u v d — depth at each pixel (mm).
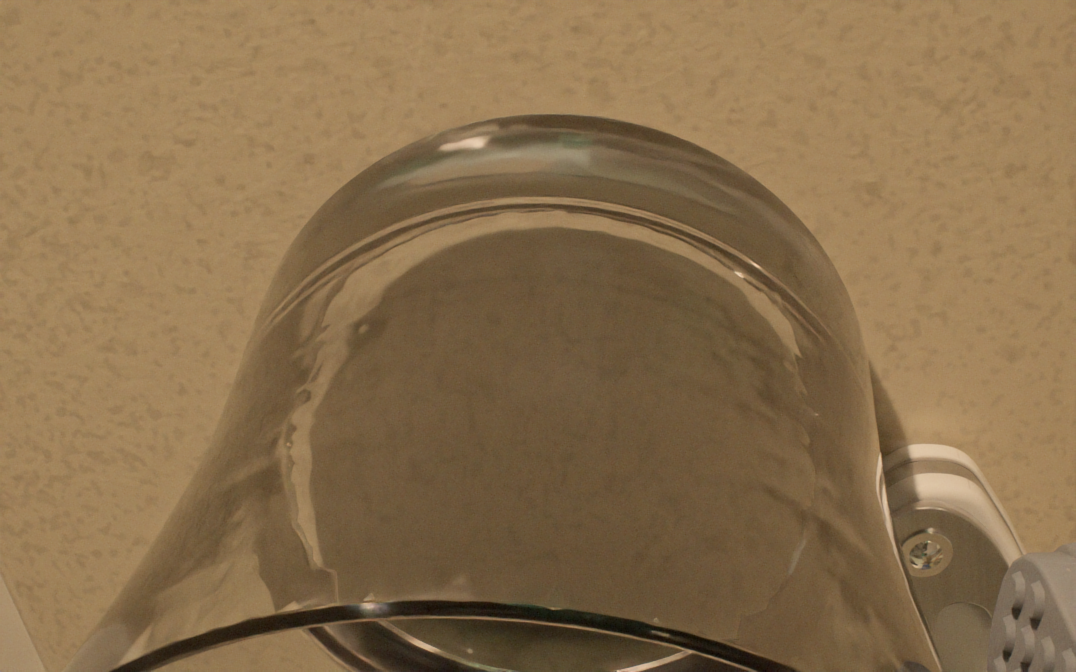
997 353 198
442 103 187
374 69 186
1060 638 121
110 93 189
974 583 197
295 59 186
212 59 186
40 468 214
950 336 197
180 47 186
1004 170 187
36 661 267
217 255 198
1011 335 196
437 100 187
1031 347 197
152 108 190
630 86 185
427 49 184
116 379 207
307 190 193
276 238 197
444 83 186
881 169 188
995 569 196
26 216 197
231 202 195
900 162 187
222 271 199
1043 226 189
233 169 193
